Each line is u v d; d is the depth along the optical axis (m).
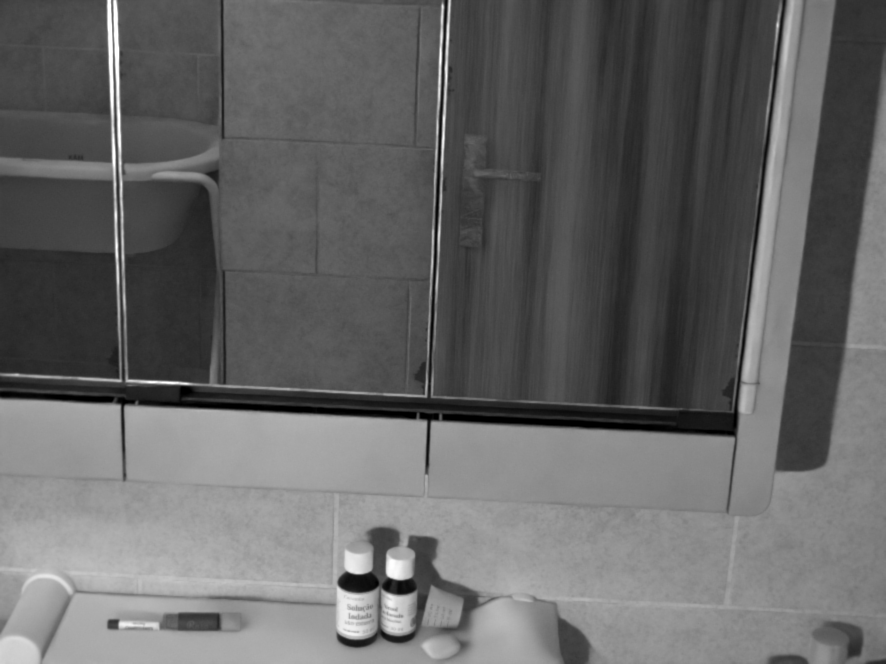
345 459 1.222
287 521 1.406
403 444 1.216
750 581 1.414
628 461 1.216
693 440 1.208
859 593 1.415
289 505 1.400
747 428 1.203
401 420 1.209
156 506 1.404
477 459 1.219
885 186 1.282
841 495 1.381
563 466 1.219
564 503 1.231
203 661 1.334
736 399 1.209
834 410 1.353
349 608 1.349
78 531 1.415
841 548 1.399
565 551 1.408
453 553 1.412
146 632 1.372
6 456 1.229
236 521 1.407
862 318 1.323
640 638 1.438
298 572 1.424
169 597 1.428
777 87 1.111
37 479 1.398
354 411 1.286
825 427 1.359
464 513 1.398
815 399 1.350
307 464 1.224
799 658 1.440
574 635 1.439
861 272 1.308
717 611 1.425
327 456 1.221
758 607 1.425
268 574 1.425
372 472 1.225
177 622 1.369
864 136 1.268
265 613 1.410
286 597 1.433
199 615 1.373
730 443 1.208
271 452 1.222
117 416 1.215
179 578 1.431
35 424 1.219
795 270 1.157
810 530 1.394
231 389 1.230
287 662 1.338
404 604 1.358
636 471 1.218
